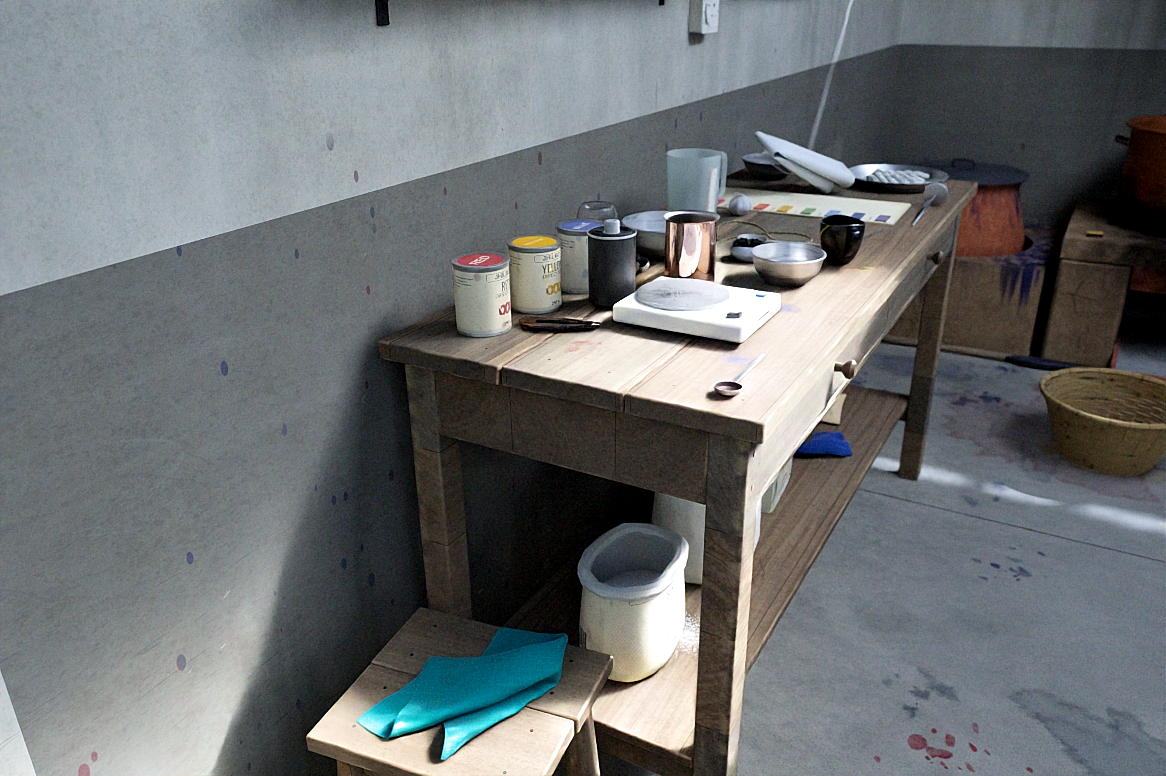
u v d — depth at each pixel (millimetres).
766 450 1246
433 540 1520
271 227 1191
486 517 1790
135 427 1074
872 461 2290
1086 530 2424
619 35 1874
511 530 1884
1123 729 1788
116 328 1029
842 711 1839
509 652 1274
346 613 1476
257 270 1185
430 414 1417
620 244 1445
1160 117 3490
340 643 1478
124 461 1071
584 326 1399
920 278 2059
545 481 1970
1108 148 3750
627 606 1498
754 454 1182
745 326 1325
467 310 1376
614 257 1450
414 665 1308
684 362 1289
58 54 916
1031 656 1981
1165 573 2247
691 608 1757
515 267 1461
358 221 1327
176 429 1125
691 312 1371
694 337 1383
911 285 1976
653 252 1727
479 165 1551
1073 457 2737
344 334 1348
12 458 955
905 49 3987
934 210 2094
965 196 2226
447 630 1377
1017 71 3810
